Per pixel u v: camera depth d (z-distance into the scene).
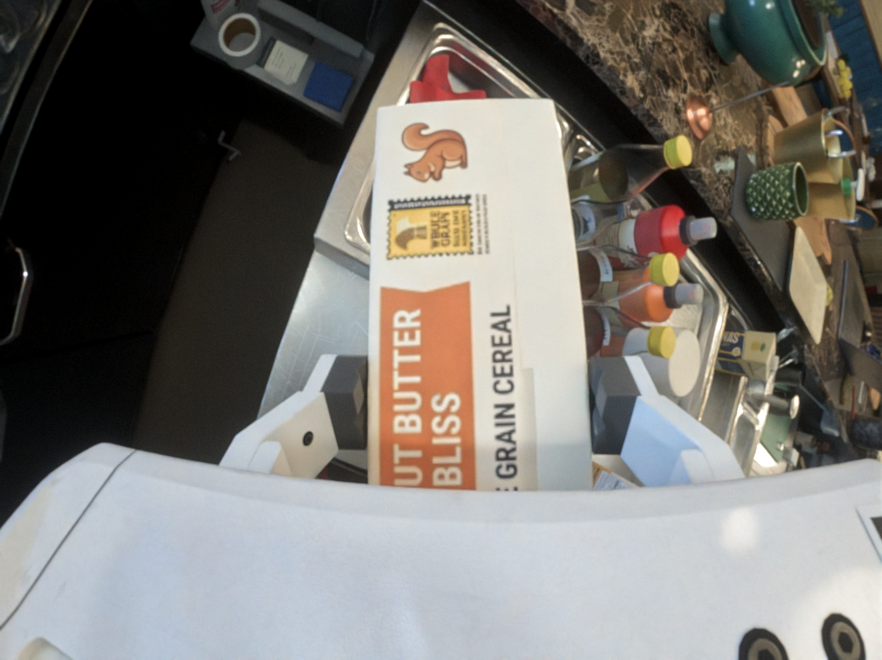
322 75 0.771
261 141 1.316
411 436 0.098
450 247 0.106
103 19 0.411
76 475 0.058
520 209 0.108
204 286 1.300
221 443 1.370
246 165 1.307
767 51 0.408
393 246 0.108
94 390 0.821
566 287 0.103
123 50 0.498
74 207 0.538
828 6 0.330
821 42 0.382
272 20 0.704
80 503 0.053
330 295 0.595
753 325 0.794
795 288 0.662
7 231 0.379
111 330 0.842
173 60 0.678
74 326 0.656
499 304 0.103
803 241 0.643
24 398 0.518
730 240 0.739
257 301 1.375
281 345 0.576
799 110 0.637
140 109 0.636
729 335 0.764
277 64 0.741
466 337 0.102
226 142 1.214
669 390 0.464
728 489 0.051
